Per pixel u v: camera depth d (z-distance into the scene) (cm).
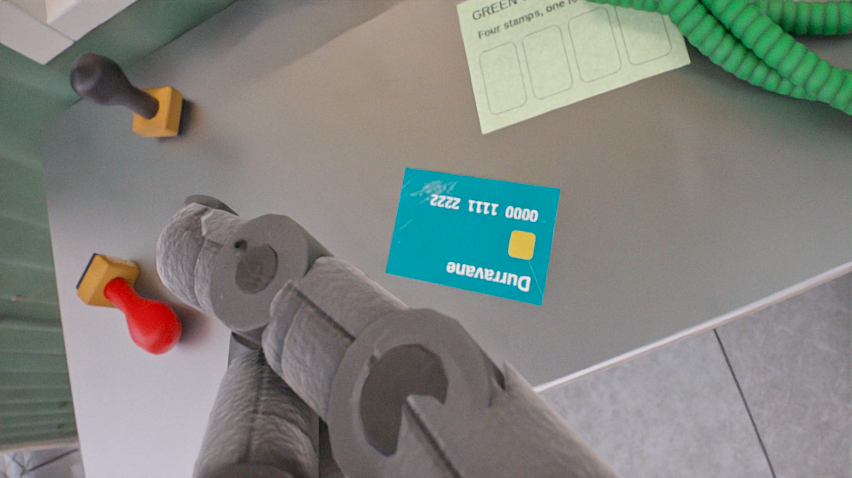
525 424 6.9
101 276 33.3
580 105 29.3
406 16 33.1
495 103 30.5
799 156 25.9
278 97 34.8
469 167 30.5
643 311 26.8
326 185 32.9
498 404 7.0
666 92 28.1
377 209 31.7
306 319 8.5
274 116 34.7
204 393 32.9
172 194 35.9
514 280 28.7
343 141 33.0
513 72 30.5
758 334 107.3
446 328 7.5
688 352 110.7
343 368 7.8
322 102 33.8
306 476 8.3
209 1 38.8
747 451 104.8
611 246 27.7
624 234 27.6
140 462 33.4
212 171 35.3
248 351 10.9
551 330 27.9
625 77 28.7
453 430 6.8
